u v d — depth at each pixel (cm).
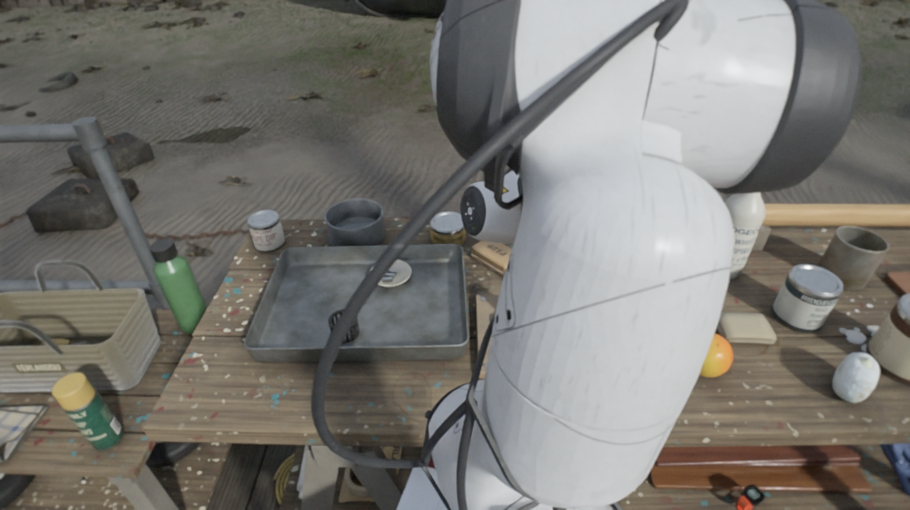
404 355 87.1
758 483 120.8
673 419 24.2
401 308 98.9
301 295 102.4
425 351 86.3
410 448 132.3
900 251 112.3
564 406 22.7
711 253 19.1
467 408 29.1
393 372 86.4
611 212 19.3
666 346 20.2
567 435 23.6
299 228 123.3
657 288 19.0
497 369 26.1
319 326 95.1
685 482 121.6
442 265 109.9
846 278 100.4
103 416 101.1
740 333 89.3
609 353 20.5
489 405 28.1
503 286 25.1
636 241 18.7
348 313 20.8
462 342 91.1
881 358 83.6
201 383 84.7
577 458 24.3
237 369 87.2
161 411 80.1
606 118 22.5
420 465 41.2
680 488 121.3
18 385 115.2
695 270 18.9
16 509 131.5
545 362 22.3
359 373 86.3
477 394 40.1
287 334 93.5
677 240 18.7
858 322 94.1
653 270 18.7
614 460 24.2
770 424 76.5
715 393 81.6
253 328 90.1
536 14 22.5
